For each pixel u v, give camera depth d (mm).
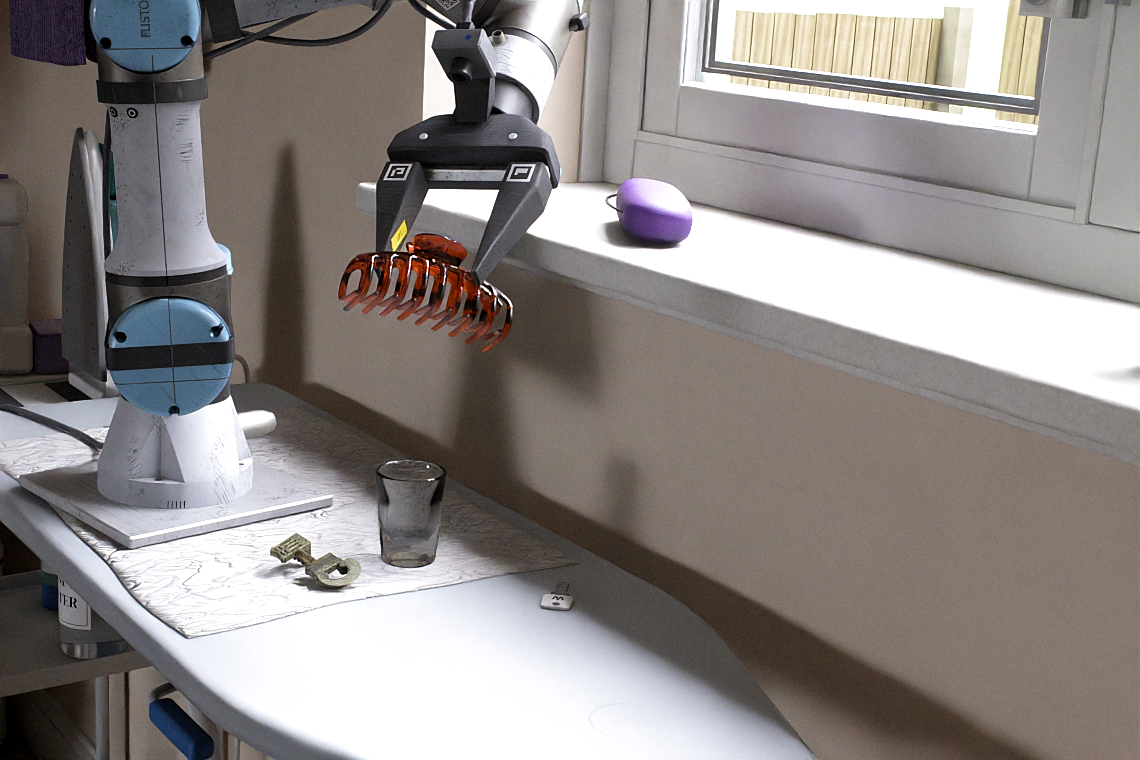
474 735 1006
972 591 1084
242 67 1909
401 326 1665
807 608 1215
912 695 1137
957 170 1348
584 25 1222
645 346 1343
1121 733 999
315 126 1775
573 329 1423
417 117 1601
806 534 1209
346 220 1738
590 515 1428
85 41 1998
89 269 1700
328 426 1637
